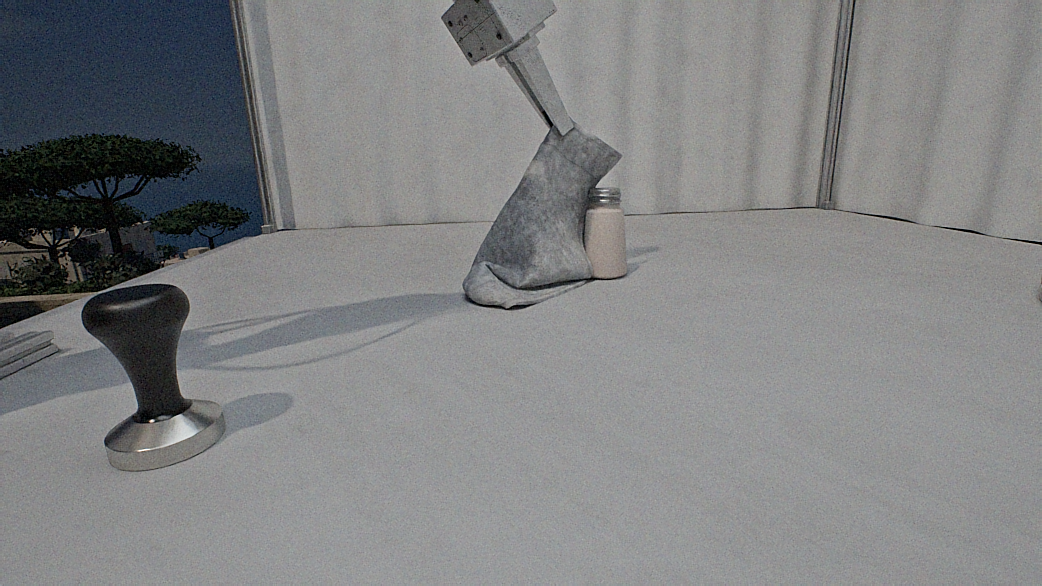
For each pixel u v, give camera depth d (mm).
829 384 336
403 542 212
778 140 1185
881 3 1020
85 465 273
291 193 1132
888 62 1010
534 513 226
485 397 335
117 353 262
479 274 537
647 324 461
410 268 717
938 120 895
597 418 304
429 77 1095
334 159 1122
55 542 217
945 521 212
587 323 469
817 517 217
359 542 213
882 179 1051
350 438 292
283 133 1098
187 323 508
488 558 202
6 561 207
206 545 213
